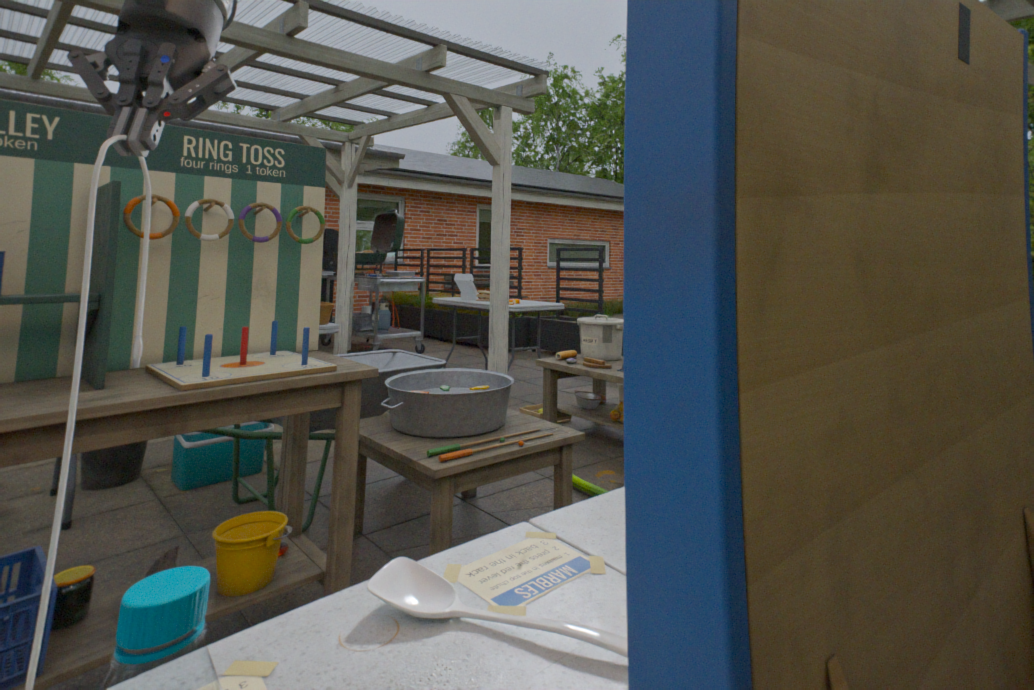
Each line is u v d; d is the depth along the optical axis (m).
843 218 0.346
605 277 13.766
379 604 0.661
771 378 0.289
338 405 1.872
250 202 2.147
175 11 0.576
